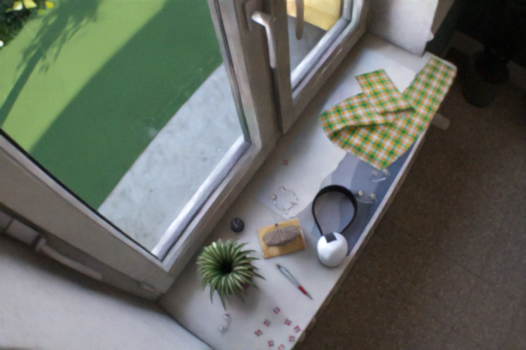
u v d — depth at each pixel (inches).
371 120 48.92
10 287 13.43
